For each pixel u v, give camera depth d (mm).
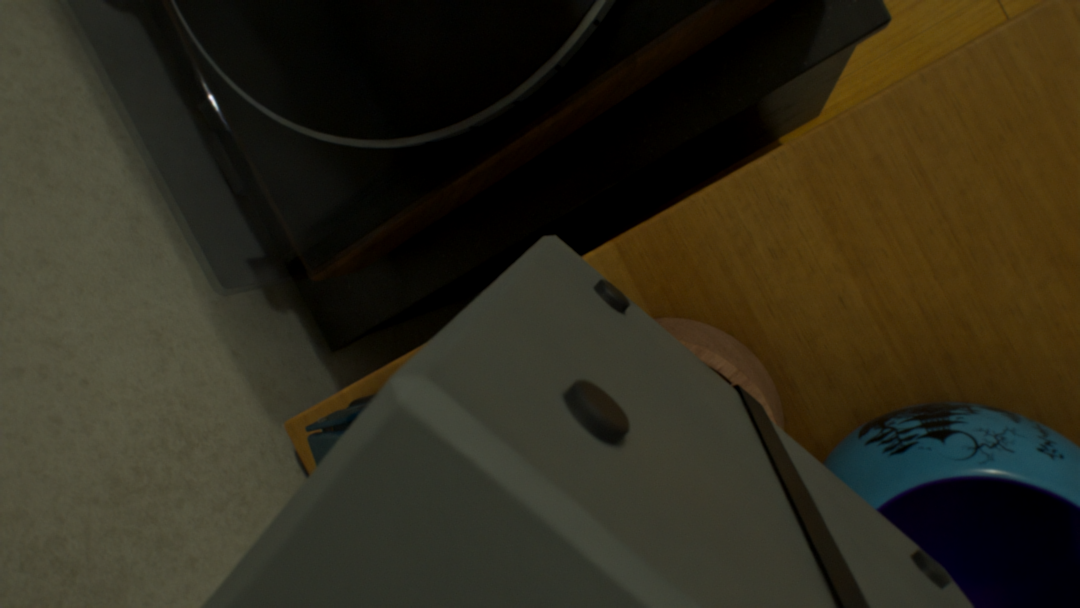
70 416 333
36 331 338
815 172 275
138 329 385
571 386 54
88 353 355
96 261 382
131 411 360
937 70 253
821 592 60
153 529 343
